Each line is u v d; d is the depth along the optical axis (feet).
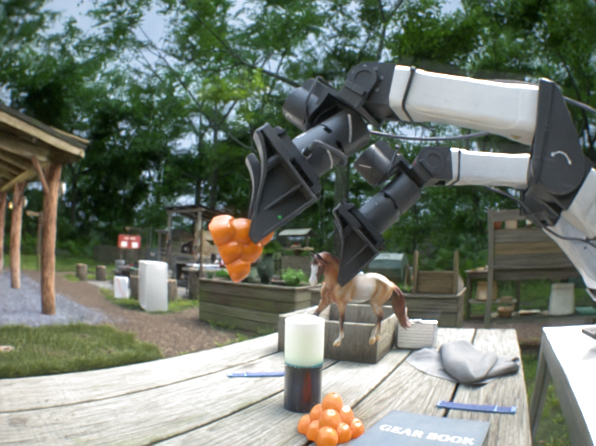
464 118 1.169
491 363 1.793
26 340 5.043
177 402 1.517
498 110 1.072
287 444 1.189
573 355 1.469
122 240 32.287
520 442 0.938
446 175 1.821
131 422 1.206
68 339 5.633
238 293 14.396
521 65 39.265
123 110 65.750
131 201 86.529
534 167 0.939
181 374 1.948
